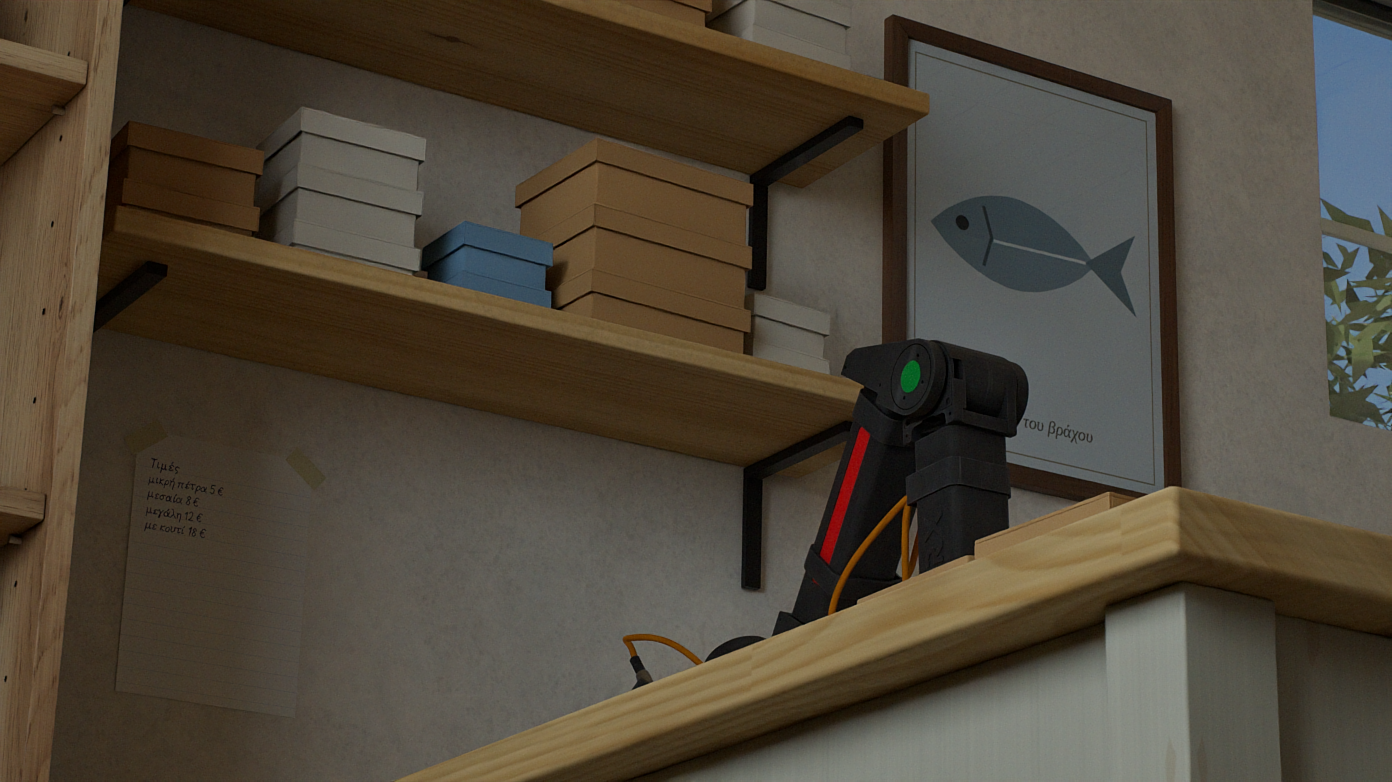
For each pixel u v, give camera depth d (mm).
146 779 2325
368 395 2516
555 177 2542
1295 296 3120
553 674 2538
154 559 2376
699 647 2621
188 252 2246
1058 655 1322
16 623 2006
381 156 2413
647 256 2501
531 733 1638
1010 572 1296
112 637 2341
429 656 2481
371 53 2567
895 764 1412
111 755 2315
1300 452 3064
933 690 1397
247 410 2454
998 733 1348
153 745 2335
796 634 1431
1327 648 1291
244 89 2533
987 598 1306
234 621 2397
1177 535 1210
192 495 2407
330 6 2486
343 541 2468
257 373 2468
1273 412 3060
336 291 2313
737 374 2469
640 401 2535
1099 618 1297
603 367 2458
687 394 2515
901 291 2826
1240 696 1237
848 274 2819
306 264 2285
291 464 2460
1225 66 3157
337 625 2444
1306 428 3078
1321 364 3113
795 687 1426
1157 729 1232
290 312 2358
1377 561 1263
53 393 2034
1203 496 1222
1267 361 3074
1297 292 3123
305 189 2370
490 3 2474
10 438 2095
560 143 2687
